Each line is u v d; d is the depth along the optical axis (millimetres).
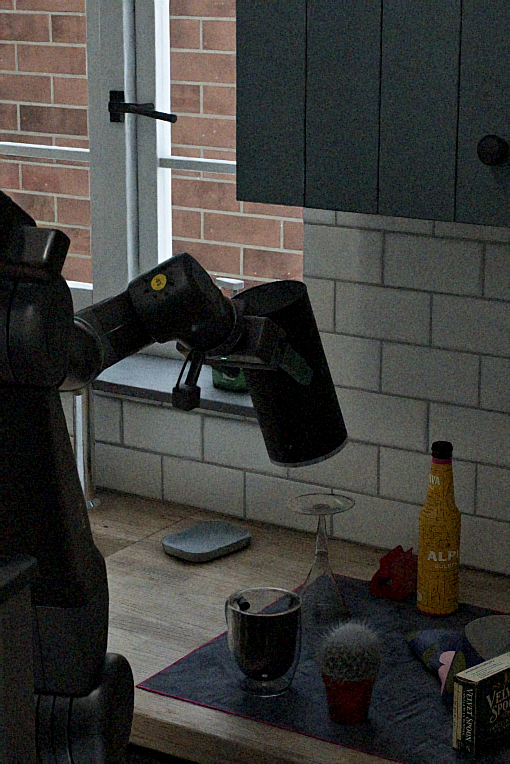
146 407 2640
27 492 1521
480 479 2349
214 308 1796
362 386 2420
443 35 1894
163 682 2022
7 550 1564
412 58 1921
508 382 2294
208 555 2403
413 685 2015
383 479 2434
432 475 2183
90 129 2803
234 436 2561
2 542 1560
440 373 2348
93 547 1625
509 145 1880
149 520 2581
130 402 2656
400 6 1915
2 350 1423
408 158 1950
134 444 2669
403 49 1924
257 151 2058
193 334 1823
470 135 1902
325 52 1979
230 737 1887
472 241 2280
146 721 1942
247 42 2033
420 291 2339
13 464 1505
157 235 2783
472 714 1821
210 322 1809
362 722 1917
